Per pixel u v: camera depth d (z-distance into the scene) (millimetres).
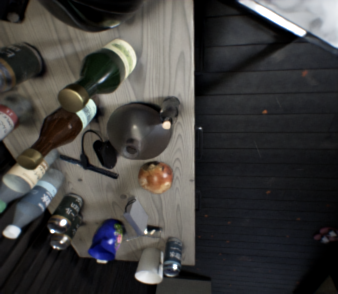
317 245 2304
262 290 3125
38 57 444
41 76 486
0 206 459
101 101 509
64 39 432
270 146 1596
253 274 2855
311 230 2157
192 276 3077
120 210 768
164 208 735
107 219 803
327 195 1842
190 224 776
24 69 409
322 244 2283
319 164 1652
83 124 434
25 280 767
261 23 1133
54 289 922
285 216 2065
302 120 1444
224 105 1437
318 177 1737
